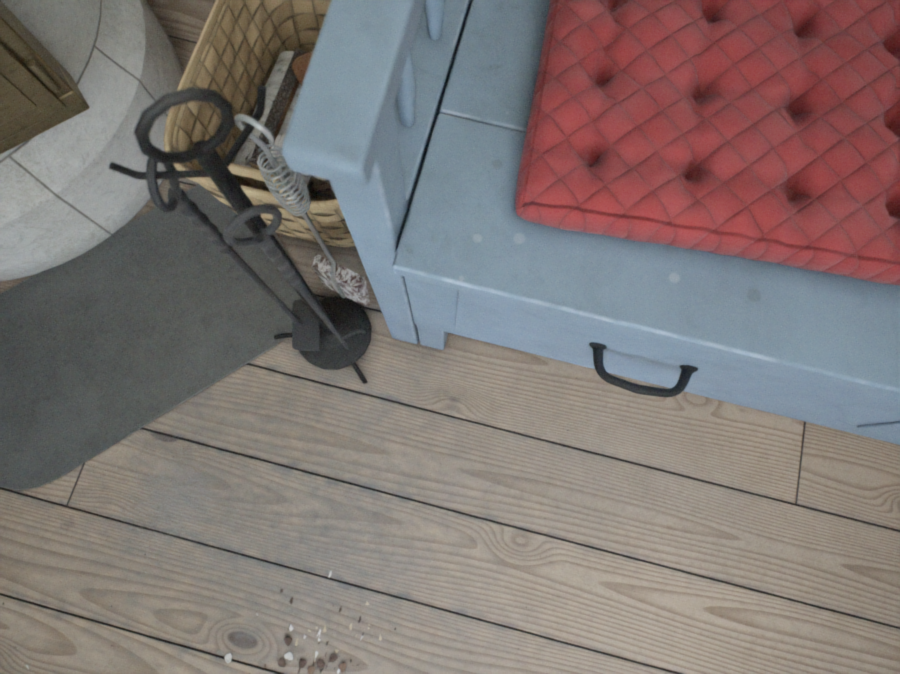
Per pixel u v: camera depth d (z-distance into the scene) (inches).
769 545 36.98
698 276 22.00
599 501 37.46
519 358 39.71
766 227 20.20
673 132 20.83
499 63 24.18
